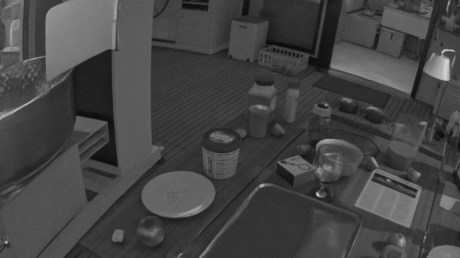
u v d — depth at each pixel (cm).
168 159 247.1
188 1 364.9
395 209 115.0
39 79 159.7
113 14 140.5
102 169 210.4
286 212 106.5
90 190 216.5
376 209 113.6
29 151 122.9
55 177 157.6
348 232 104.3
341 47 494.8
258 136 132.8
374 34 494.3
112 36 148.6
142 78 190.6
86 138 174.6
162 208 100.8
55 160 153.4
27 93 162.9
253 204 107.1
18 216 139.1
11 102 160.4
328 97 350.3
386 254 91.6
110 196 199.1
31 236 151.8
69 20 116.0
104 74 171.3
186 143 263.0
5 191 131.9
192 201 104.4
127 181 211.2
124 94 181.3
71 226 176.6
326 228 104.2
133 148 210.1
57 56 120.8
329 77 390.3
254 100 133.8
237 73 368.5
